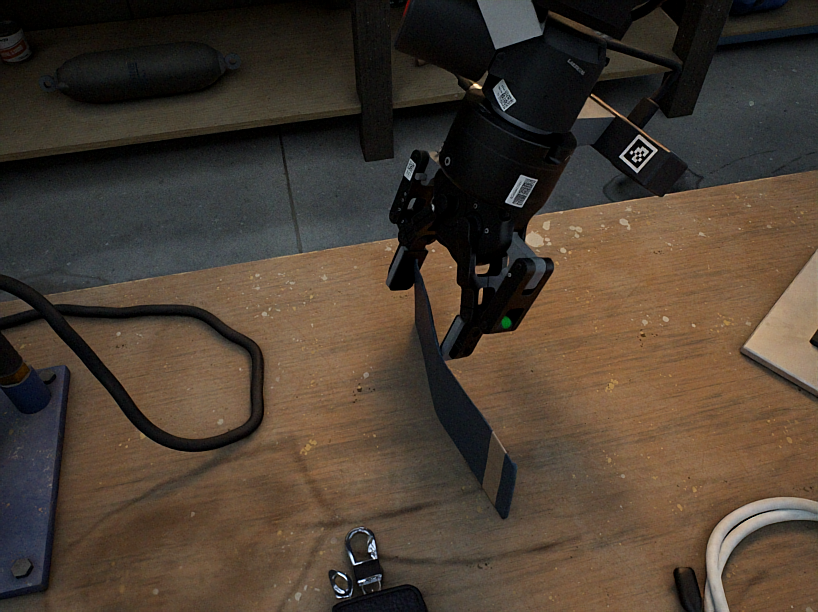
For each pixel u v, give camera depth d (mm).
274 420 513
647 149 428
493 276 459
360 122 2069
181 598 431
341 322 572
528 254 424
